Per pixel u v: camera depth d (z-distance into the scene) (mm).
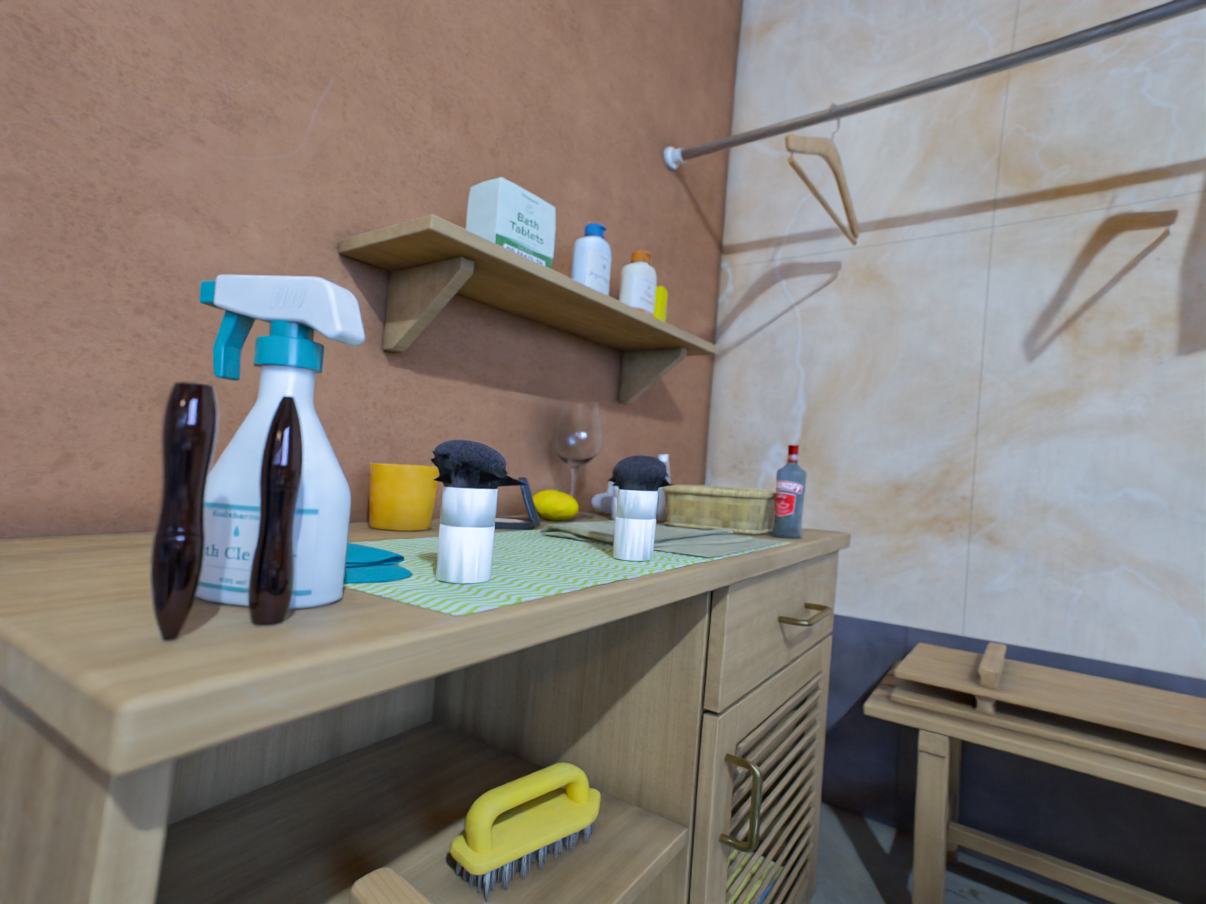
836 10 1452
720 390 1556
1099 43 1176
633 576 468
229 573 316
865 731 1319
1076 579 1136
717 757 623
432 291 720
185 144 587
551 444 1057
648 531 544
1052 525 1160
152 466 577
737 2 1560
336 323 322
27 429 506
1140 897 932
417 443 826
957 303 1270
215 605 316
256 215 640
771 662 745
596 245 945
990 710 960
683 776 635
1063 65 1203
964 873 1149
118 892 226
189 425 250
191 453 252
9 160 493
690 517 901
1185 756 862
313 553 318
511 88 931
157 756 201
